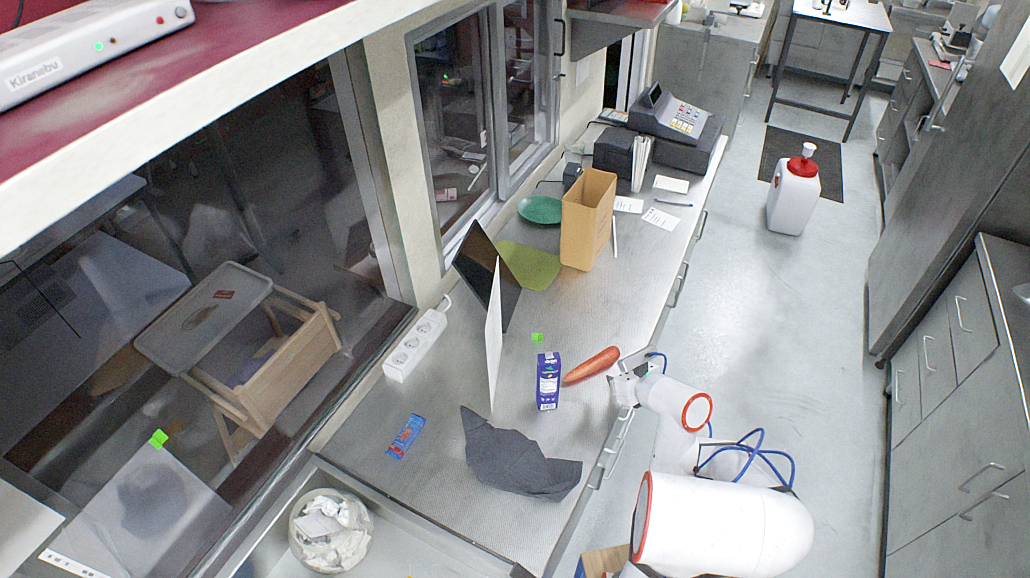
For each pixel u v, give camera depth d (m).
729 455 0.864
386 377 1.266
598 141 1.787
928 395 1.534
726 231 2.827
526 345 1.318
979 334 1.334
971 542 1.050
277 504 0.979
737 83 2.859
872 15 3.106
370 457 1.112
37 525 0.584
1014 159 1.313
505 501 1.031
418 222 1.279
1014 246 1.402
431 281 1.435
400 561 0.989
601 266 1.511
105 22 0.322
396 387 1.244
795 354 2.199
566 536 1.378
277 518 0.960
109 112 0.267
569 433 1.136
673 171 1.857
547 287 1.460
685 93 3.067
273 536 0.959
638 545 0.585
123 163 0.254
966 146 1.592
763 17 2.996
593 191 1.519
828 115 3.466
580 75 1.952
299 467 1.097
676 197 1.741
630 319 1.362
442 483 1.064
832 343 2.228
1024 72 1.282
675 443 0.945
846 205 2.975
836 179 3.176
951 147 1.725
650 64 2.964
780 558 0.533
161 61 0.326
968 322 1.418
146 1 0.346
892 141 2.903
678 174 1.843
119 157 0.251
